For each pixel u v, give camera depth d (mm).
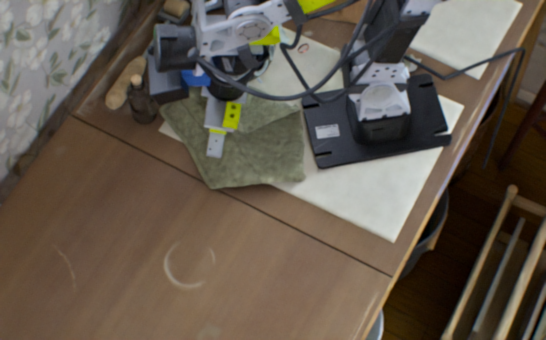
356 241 1427
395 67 1324
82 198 1460
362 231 1434
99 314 1374
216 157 1346
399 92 1391
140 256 1415
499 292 2172
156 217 1445
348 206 1453
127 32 1670
